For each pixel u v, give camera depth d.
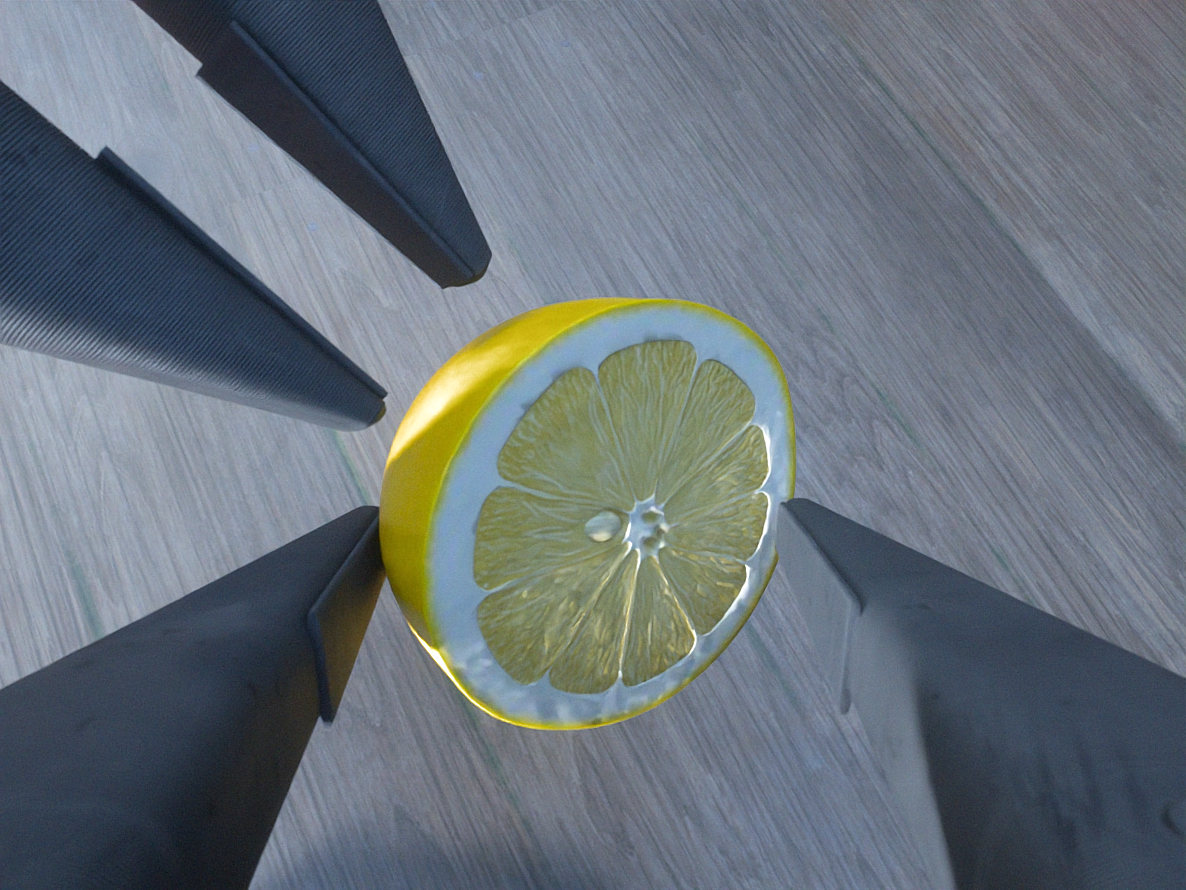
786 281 0.264
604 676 0.119
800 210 0.275
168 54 0.280
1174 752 0.064
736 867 0.202
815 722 0.216
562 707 0.116
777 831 0.206
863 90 0.296
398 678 0.213
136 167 0.263
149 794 0.062
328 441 0.234
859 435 0.246
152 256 0.079
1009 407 0.253
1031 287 0.270
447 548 0.098
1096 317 0.267
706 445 0.119
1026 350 0.261
